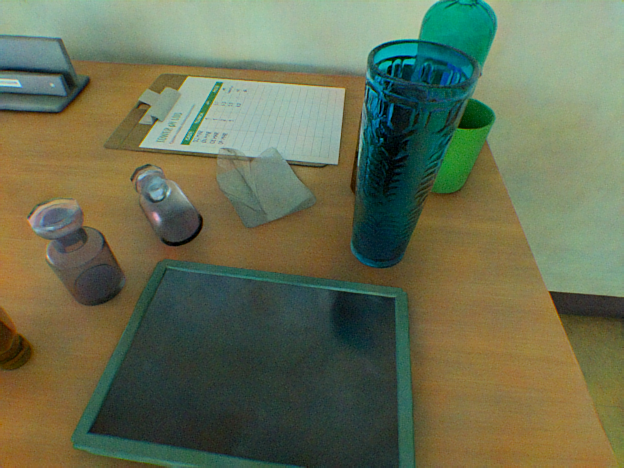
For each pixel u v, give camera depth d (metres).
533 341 0.357
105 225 0.444
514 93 0.751
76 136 0.561
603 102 0.749
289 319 0.352
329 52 0.724
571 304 1.234
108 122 0.588
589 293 1.191
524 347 0.353
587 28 0.657
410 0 0.650
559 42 0.677
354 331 0.345
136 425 0.289
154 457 0.273
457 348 0.351
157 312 0.354
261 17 0.689
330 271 0.407
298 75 0.704
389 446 0.283
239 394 0.306
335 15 0.676
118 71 0.701
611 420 1.041
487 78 0.734
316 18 0.683
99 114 0.602
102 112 0.606
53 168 0.511
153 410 0.296
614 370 1.137
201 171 0.513
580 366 1.143
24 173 0.503
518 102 0.764
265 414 0.296
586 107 0.759
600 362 1.153
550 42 0.678
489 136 0.824
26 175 0.501
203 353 0.328
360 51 0.718
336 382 0.314
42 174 0.503
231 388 0.309
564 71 0.712
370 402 0.304
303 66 0.748
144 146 0.541
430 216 0.465
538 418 0.311
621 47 0.674
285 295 0.369
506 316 0.374
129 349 0.329
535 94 0.749
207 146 0.544
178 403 0.300
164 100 0.608
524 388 0.328
